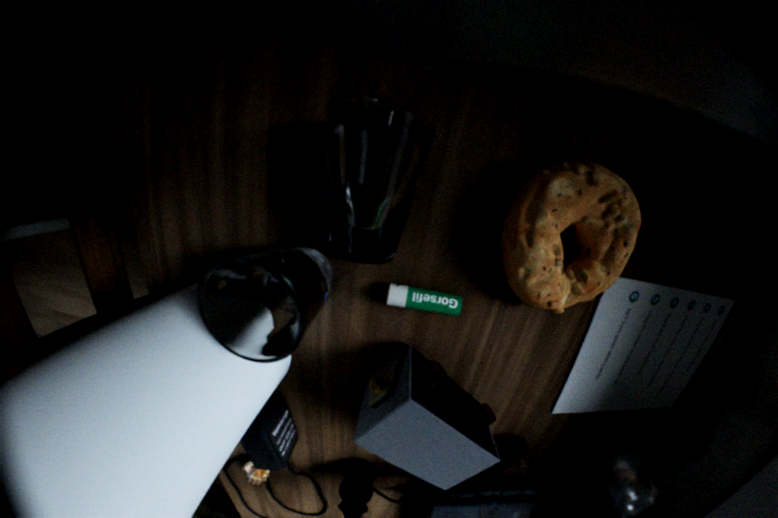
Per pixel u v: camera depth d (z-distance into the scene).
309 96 0.107
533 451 0.258
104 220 0.176
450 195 0.136
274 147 0.118
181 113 0.101
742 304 0.176
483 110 0.115
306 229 0.141
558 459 0.270
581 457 0.273
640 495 0.195
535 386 0.210
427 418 0.131
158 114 0.098
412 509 0.311
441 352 0.189
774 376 0.171
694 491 0.227
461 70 0.104
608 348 0.192
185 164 0.115
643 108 0.110
